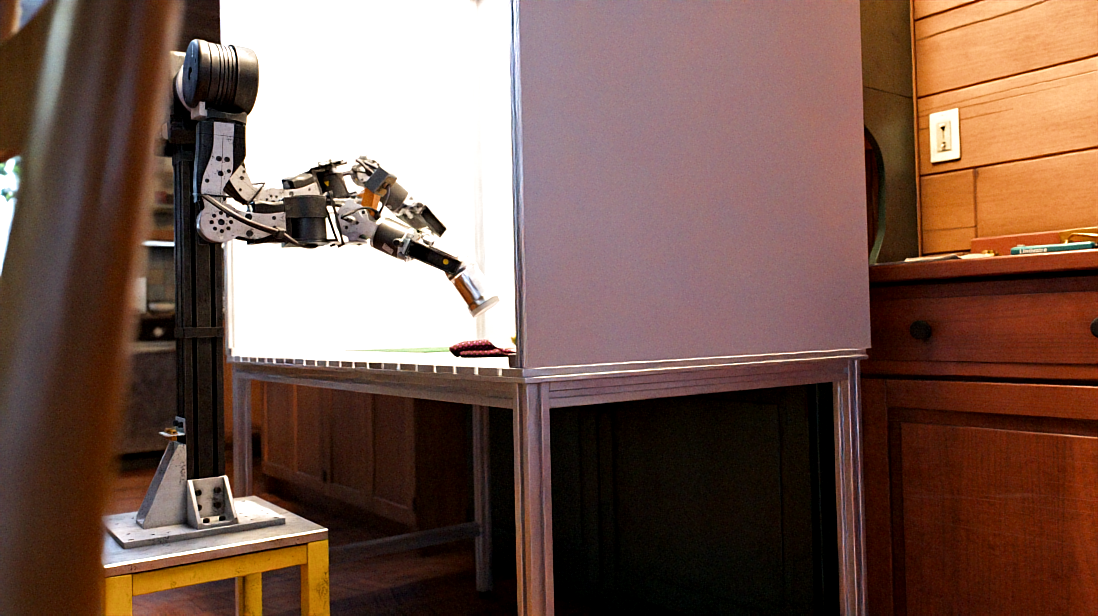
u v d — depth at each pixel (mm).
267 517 1400
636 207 1197
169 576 1214
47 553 215
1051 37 1809
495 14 2491
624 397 1193
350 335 2312
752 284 1336
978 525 1463
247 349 2149
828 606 1758
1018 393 1406
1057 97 1799
